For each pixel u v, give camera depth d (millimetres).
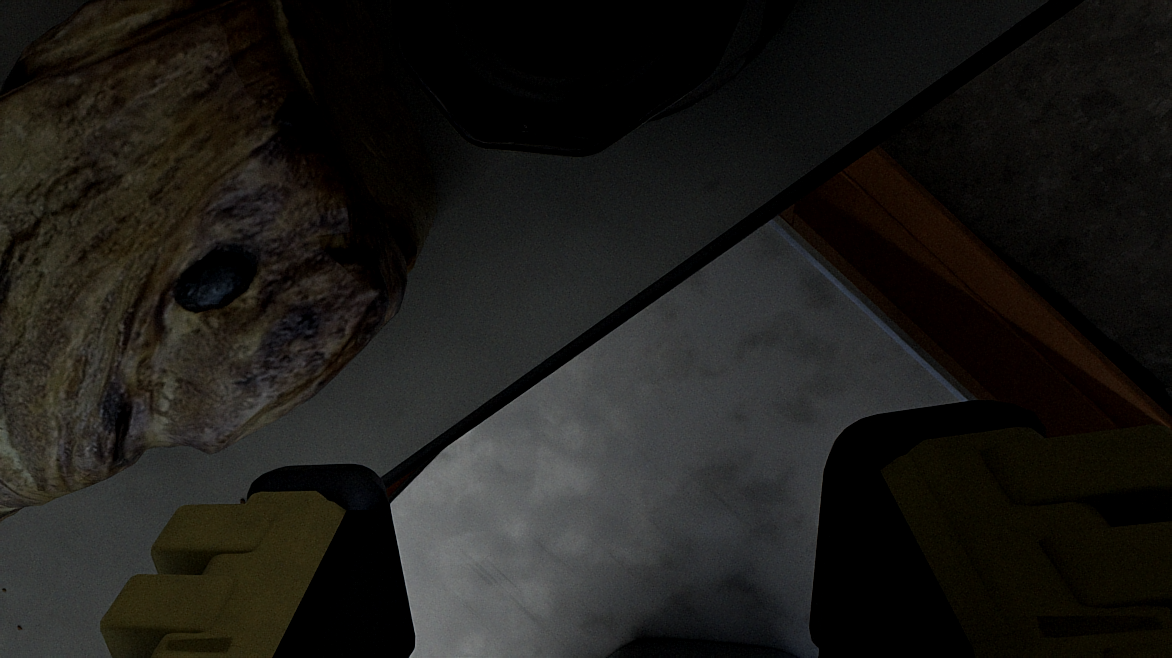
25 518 500
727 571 479
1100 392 681
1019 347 679
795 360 423
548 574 521
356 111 295
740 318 424
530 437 489
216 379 266
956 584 68
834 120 284
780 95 287
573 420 476
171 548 96
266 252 249
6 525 508
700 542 478
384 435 393
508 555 525
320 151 243
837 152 288
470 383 368
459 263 348
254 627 85
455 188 337
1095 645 60
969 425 77
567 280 336
